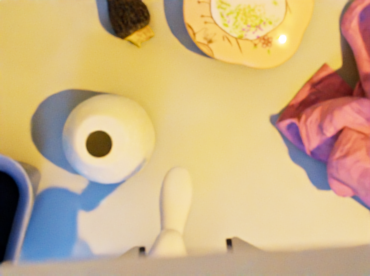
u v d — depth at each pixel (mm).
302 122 620
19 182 530
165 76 656
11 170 528
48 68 658
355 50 628
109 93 658
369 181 579
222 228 662
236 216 661
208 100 656
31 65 658
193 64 654
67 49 656
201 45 619
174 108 657
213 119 657
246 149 657
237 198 660
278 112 655
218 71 654
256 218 661
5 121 661
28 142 662
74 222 665
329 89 651
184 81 655
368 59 618
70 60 657
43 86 659
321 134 610
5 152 663
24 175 522
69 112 659
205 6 612
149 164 660
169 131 658
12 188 660
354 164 583
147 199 662
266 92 654
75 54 656
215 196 660
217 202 661
